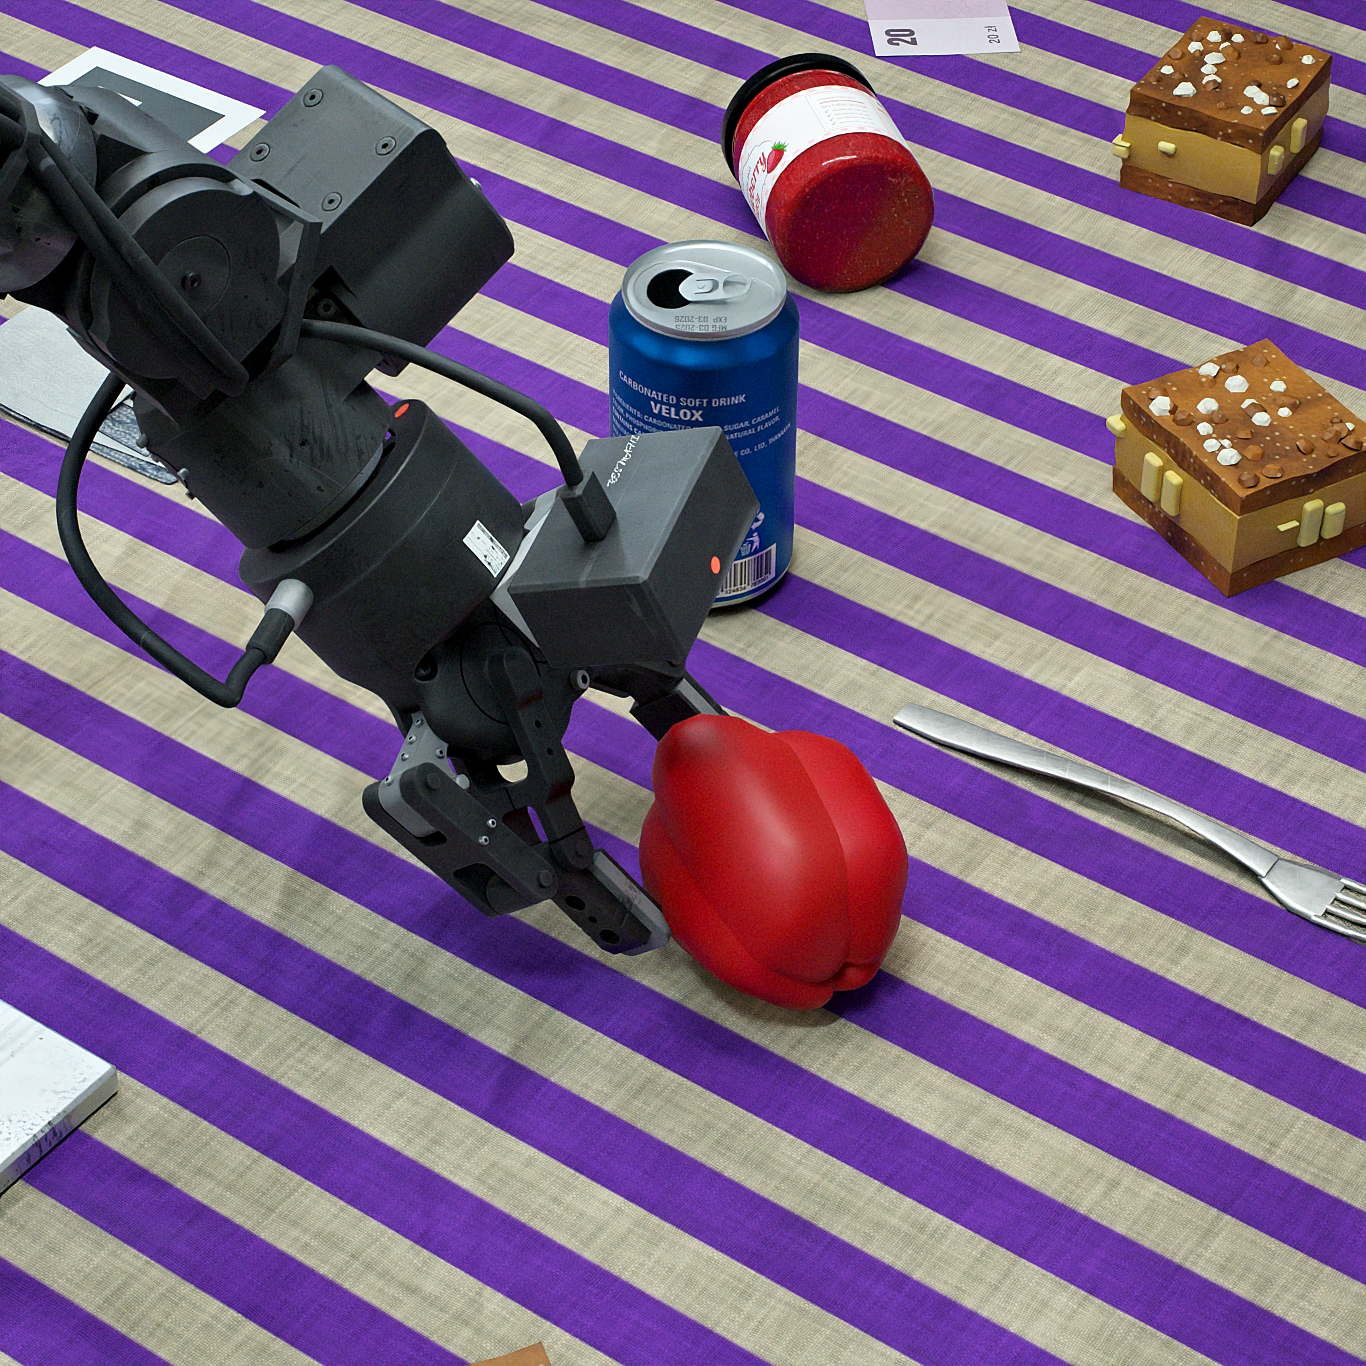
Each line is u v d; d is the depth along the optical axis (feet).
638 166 4.616
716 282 3.719
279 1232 3.199
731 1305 3.135
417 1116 3.310
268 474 3.165
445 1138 3.288
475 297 4.377
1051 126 4.697
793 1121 3.306
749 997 3.433
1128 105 4.739
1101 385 4.234
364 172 3.110
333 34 4.881
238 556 3.971
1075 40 4.874
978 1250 3.185
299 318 3.060
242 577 3.277
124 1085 3.340
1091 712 3.765
